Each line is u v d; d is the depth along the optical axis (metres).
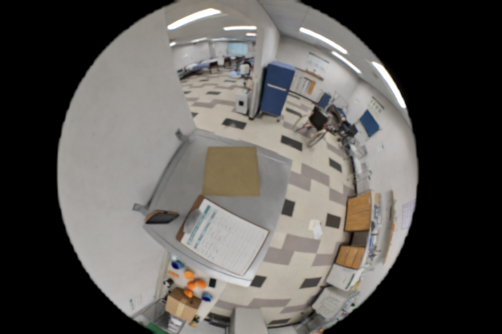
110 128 0.139
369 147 1.305
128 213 0.282
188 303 0.335
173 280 0.536
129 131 0.223
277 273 1.214
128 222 0.278
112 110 0.118
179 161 0.468
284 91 1.703
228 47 5.921
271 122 2.557
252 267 0.293
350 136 1.920
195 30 0.831
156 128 0.346
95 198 0.111
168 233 0.335
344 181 1.894
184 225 0.346
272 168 0.455
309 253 1.319
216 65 4.331
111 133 0.150
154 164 0.407
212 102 2.958
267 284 1.118
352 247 0.826
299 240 1.458
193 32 0.956
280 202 0.396
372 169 1.166
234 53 6.588
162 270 0.517
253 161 0.465
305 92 3.193
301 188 1.855
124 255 0.199
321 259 1.208
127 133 0.218
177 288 0.483
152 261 0.433
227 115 2.644
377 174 0.955
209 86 3.598
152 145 0.360
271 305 0.824
